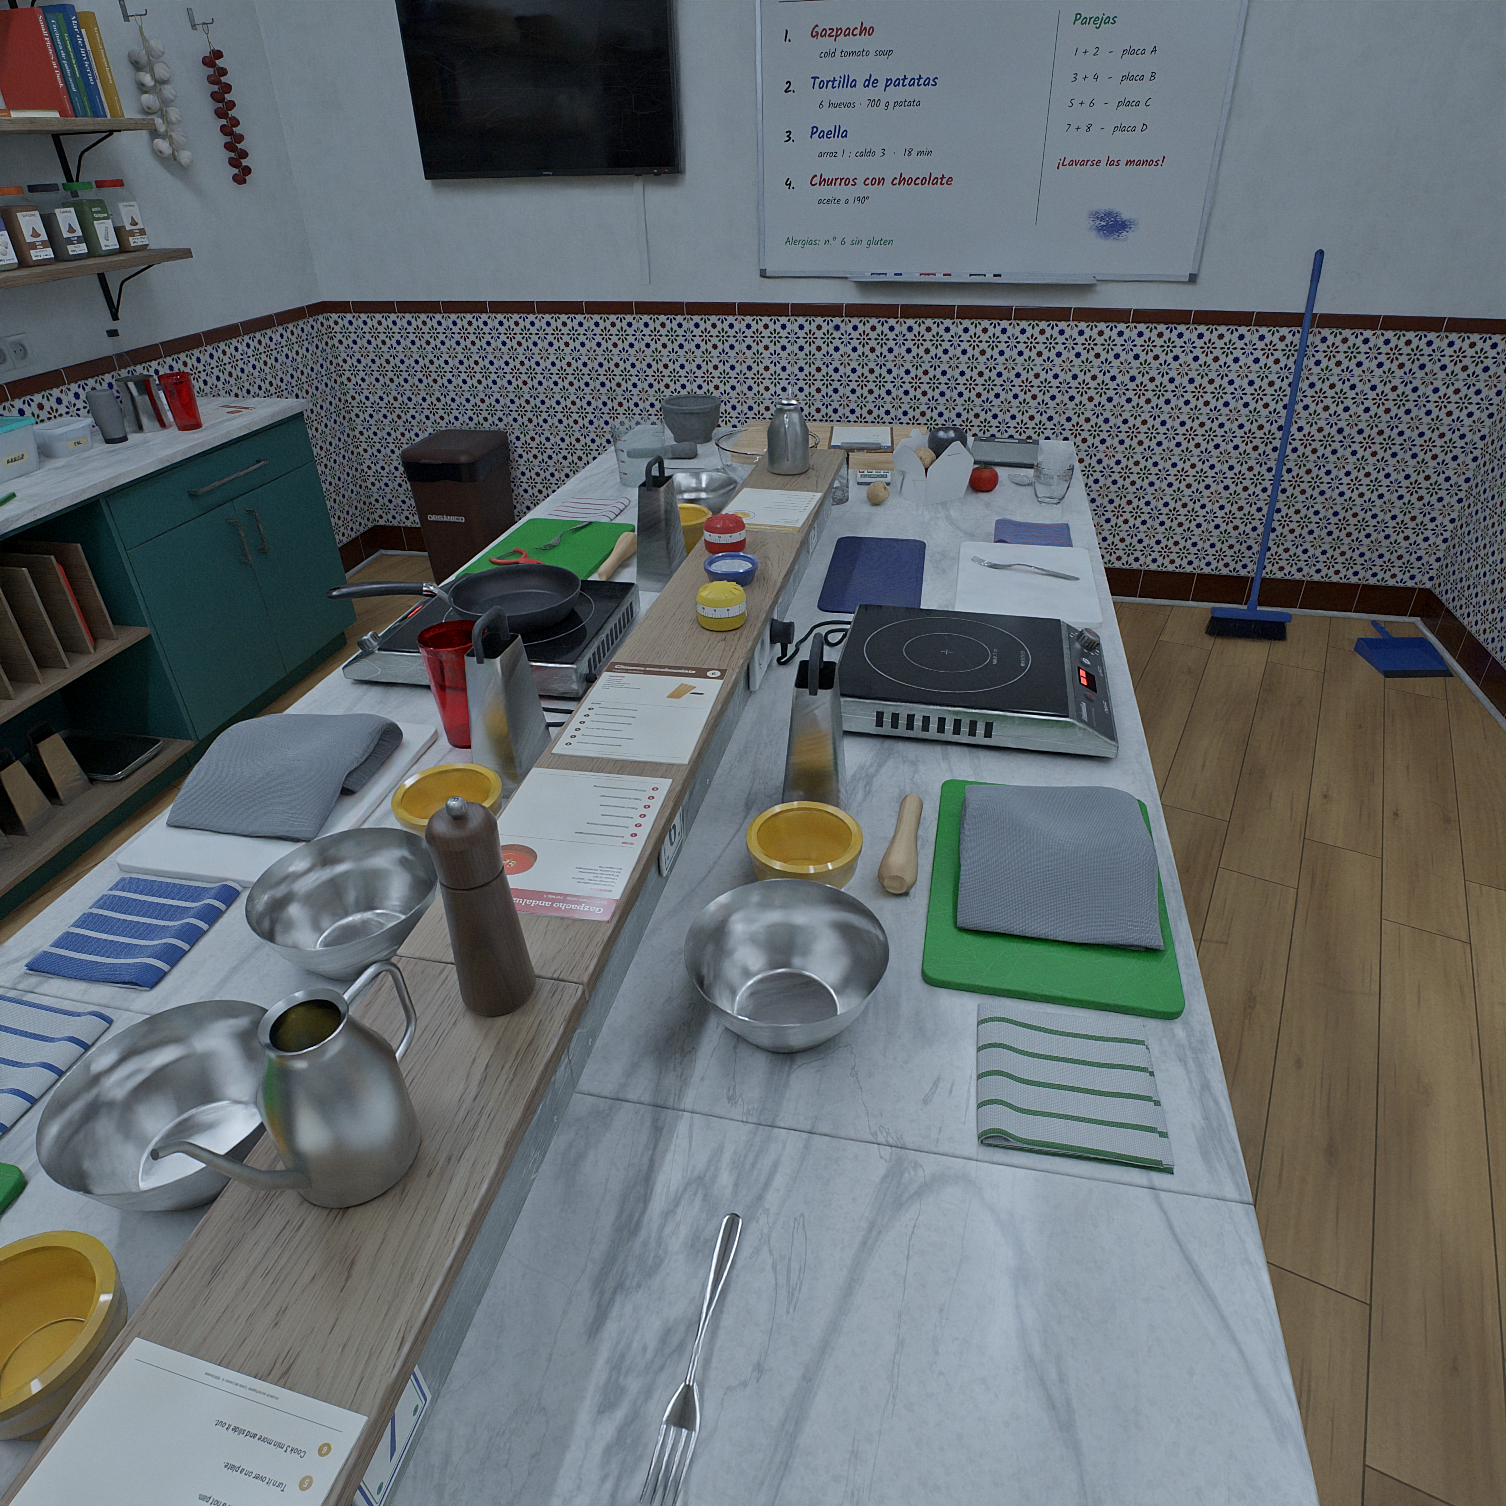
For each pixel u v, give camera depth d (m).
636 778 0.966
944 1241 0.694
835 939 0.908
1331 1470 1.311
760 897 0.914
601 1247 0.695
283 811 1.104
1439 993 2.049
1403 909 2.275
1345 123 2.873
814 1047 0.837
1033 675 1.283
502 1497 0.563
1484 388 3.162
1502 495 3.104
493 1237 0.672
